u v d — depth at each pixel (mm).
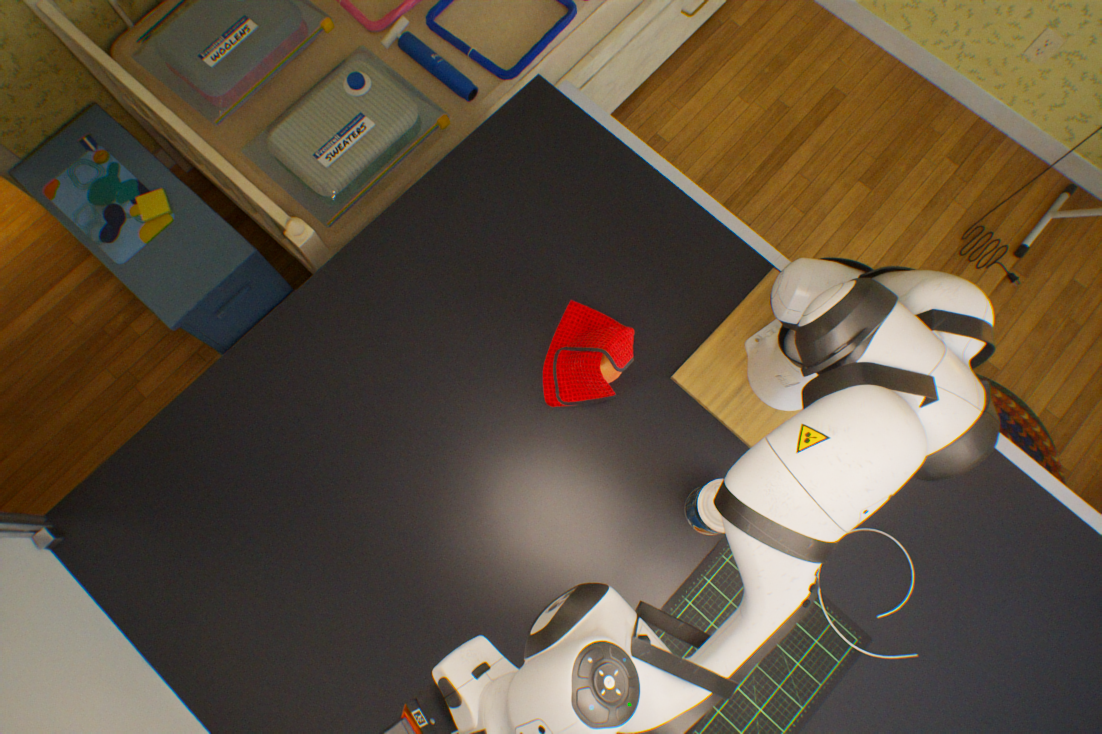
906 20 2409
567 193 1417
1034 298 2301
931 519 1259
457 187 1419
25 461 2148
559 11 1908
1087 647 1206
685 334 1344
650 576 1232
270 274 2051
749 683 1187
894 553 1244
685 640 726
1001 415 2195
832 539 608
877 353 634
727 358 1317
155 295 1862
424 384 1316
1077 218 2375
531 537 1248
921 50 2439
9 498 2120
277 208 1548
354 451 1284
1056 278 2320
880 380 615
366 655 1197
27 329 2254
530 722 595
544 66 1900
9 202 2366
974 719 1177
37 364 2225
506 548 1243
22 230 2340
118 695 1059
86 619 1153
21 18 1742
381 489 1268
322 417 1300
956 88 2454
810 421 611
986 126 2462
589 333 1327
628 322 1349
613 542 1247
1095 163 2323
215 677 1187
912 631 1211
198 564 1233
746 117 2464
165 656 1194
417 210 1405
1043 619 1217
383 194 1770
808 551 602
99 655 1102
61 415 2185
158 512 1255
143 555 1236
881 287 660
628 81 2345
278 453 1282
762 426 1285
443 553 1240
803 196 2389
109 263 1884
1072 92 2202
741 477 627
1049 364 2245
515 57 1871
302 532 1248
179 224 1913
